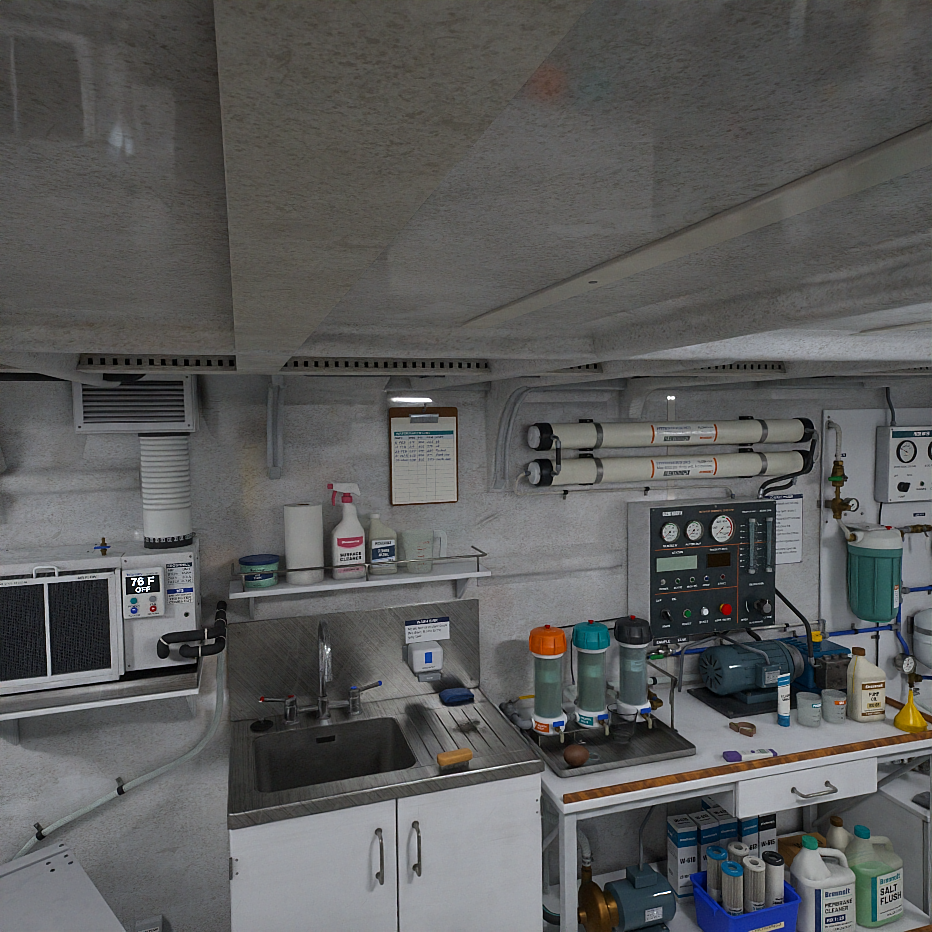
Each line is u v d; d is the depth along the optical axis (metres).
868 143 0.347
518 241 0.524
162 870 2.160
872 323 1.081
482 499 2.396
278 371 1.396
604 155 0.353
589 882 2.290
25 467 1.984
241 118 0.212
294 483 2.206
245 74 0.186
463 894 1.870
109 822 2.107
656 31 0.240
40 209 0.436
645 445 2.465
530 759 1.914
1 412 1.906
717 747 2.188
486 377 1.577
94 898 1.474
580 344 1.073
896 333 1.209
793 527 2.784
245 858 1.696
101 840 2.104
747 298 0.747
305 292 0.507
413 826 1.815
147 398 1.870
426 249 0.545
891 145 0.341
